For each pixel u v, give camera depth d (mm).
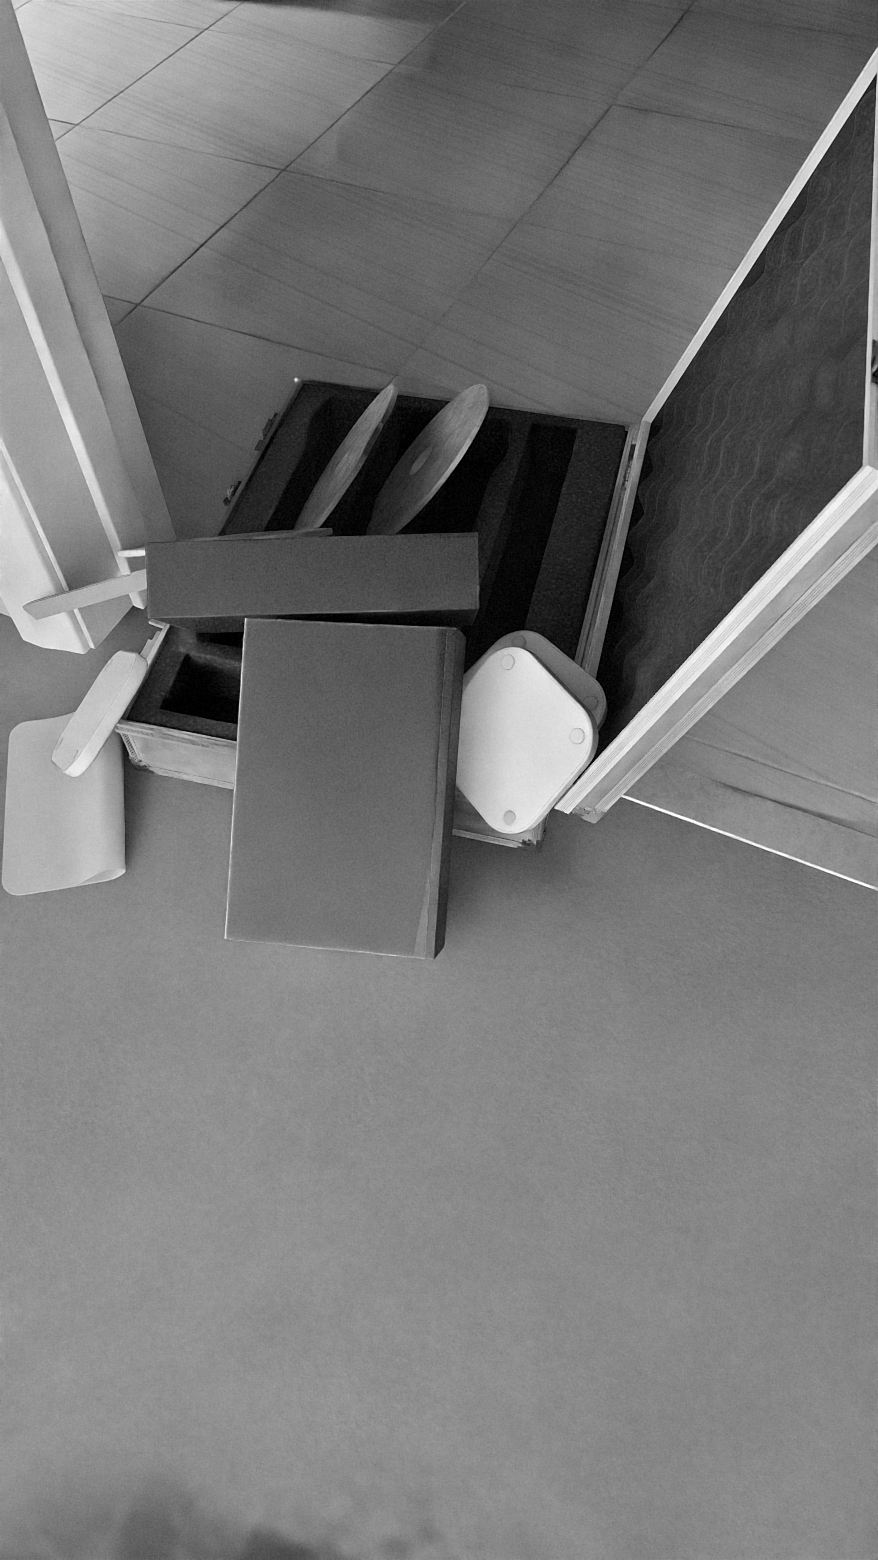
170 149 1279
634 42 1409
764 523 531
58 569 752
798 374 558
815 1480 508
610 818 723
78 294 674
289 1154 602
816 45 1388
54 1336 553
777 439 557
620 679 686
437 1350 544
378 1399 533
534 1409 528
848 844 703
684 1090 616
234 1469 518
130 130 1309
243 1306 559
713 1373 535
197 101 1348
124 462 775
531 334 1043
